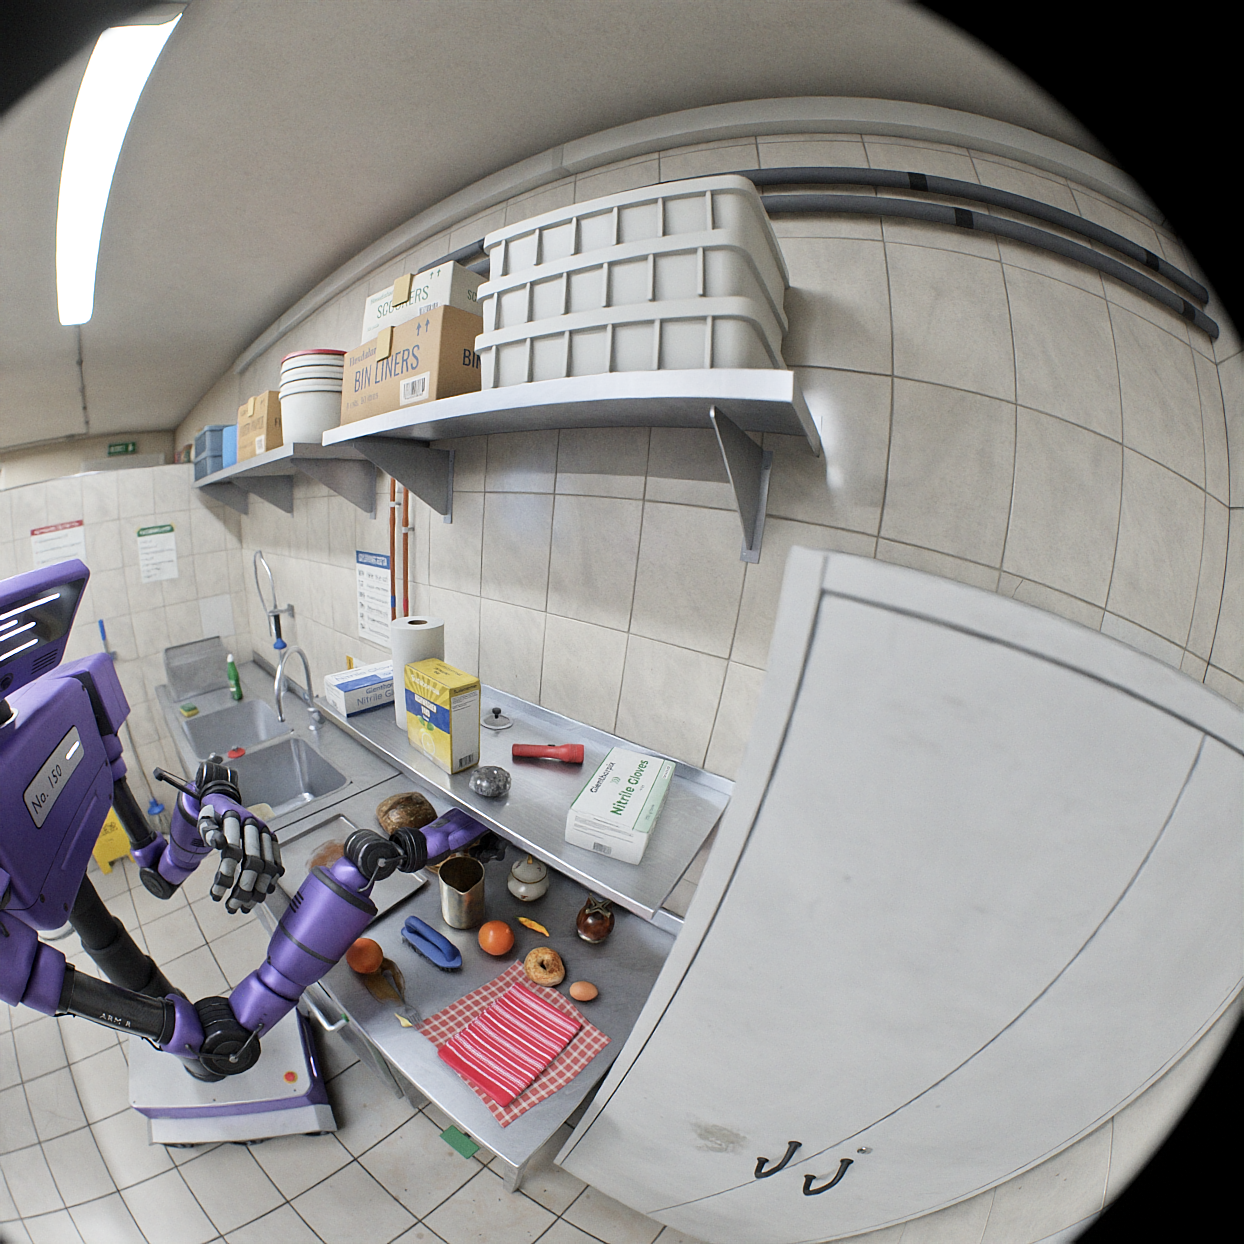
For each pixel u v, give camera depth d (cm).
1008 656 17.7
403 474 93.9
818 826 28.1
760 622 68.9
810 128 28.4
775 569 65.1
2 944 24.5
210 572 210.5
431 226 80.2
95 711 73.9
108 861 168.8
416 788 144.8
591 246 40.2
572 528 87.0
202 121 25.3
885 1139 25.1
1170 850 8.4
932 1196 18.1
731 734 77.0
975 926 20.4
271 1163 73.9
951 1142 18.8
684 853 64.1
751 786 30.9
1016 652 17.3
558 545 90.2
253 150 41.9
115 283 73.0
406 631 86.0
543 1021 72.5
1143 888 9.9
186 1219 40.0
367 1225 62.3
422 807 125.2
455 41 22.5
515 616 102.6
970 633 19.4
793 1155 34.2
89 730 67.6
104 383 158.3
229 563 218.0
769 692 28.6
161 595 191.1
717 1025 38.1
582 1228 68.7
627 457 75.5
